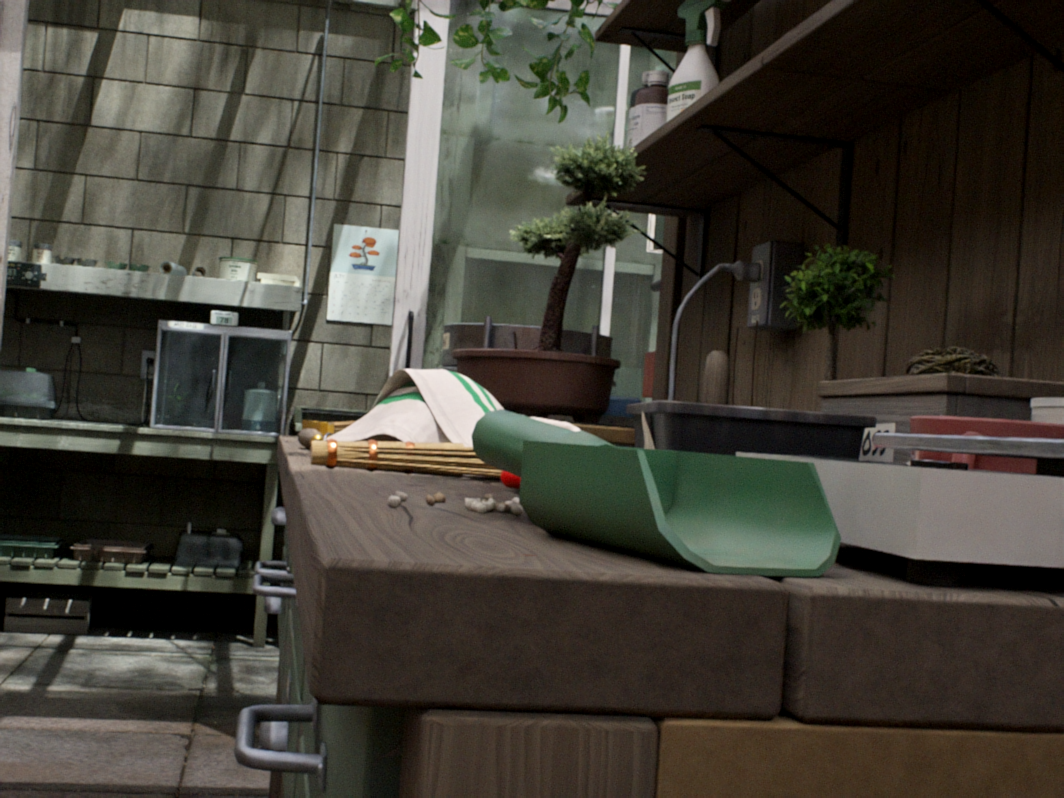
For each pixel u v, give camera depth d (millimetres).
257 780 3428
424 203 3443
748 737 381
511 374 1370
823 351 1822
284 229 5861
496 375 1381
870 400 1133
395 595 364
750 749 381
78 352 5706
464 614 367
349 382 5905
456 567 369
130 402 5744
